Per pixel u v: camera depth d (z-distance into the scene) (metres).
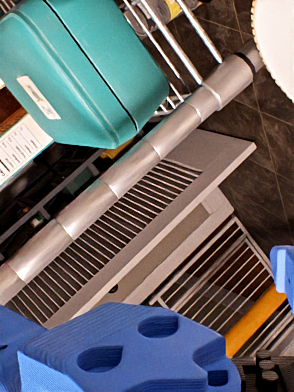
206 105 0.495
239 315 4.672
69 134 0.610
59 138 0.660
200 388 0.066
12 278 0.444
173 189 2.795
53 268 2.805
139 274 3.361
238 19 2.150
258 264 3.947
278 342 3.781
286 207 2.975
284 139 2.508
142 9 1.169
